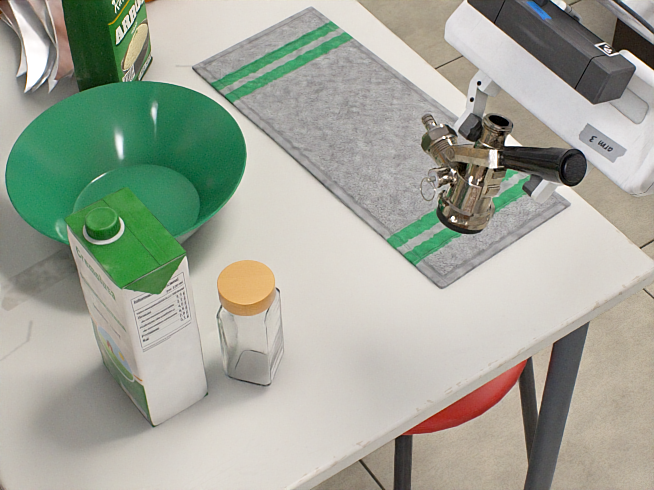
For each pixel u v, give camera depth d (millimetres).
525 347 1087
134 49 1287
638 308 2050
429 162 1239
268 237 1180
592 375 1960
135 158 1240
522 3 792
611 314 2042
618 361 1977
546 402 1326
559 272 1143
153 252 913
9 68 1358
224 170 1177
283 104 1303
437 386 1059
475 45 881
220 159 1189
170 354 980
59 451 1022
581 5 2605
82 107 1216
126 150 1237
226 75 1336
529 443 1671
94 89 1217
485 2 814
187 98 1216
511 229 1175
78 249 942
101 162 1231
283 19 1407
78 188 1215
